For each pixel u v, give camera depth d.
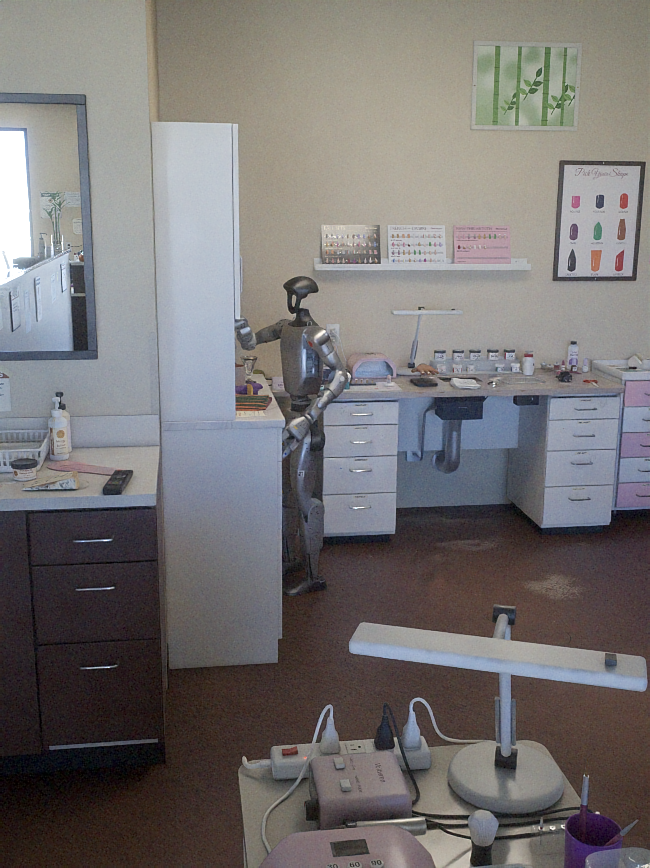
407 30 4.784
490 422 5.138
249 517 3.401
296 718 3.161
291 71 4.749
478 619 3.922
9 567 2.628
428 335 5.149
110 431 3.094
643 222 5.179
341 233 4.947
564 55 4.913
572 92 4.960
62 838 2.558
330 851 1.175
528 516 5.053
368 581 4.305
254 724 3.122
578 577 4.371
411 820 1.322
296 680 3.411
